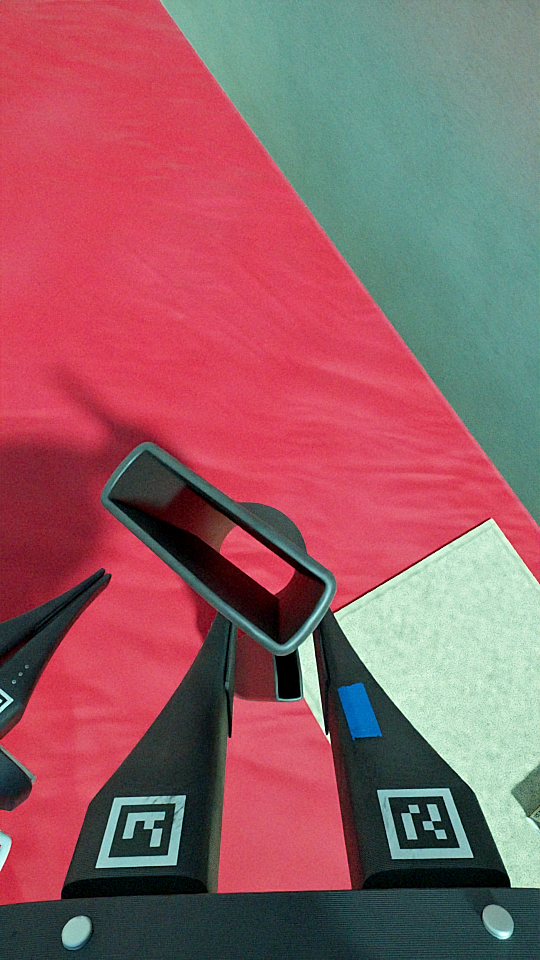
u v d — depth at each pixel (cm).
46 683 59.3
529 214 81.2
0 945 11.7
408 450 71.2
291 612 13.1
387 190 104.7
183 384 71.5
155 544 10.2
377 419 72.2
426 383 74.4
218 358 73.1
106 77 86.7
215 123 85.6
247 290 76.7
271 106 125.1
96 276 75.5
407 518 68.3
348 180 113.3
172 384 71.4
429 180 94.6
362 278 124.8
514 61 73.1
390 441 71.3
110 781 15.7
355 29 93.8
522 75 73.0
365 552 66.5
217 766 16.5
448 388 116.1
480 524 68.8
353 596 64.8
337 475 69.3
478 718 61.3
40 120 83.0
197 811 14.8
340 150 111.2
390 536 67.4
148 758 16.3
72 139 82.4
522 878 56.9
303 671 61.3
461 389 112.6
